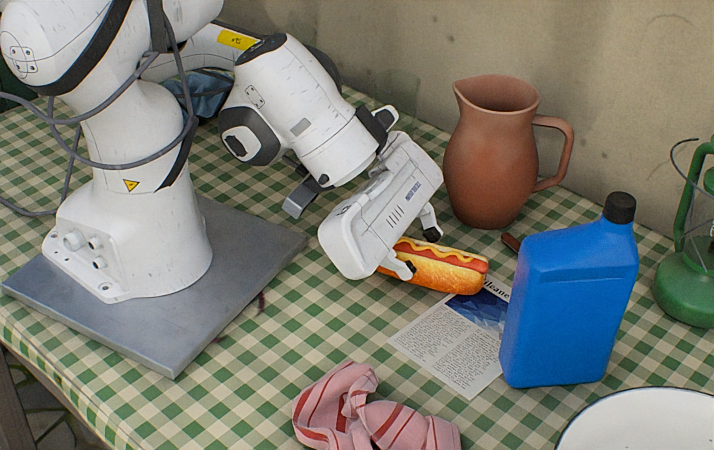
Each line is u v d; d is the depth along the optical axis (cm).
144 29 86.6
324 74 100.0
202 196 120.9
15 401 158.5
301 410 90.8
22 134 136.3
